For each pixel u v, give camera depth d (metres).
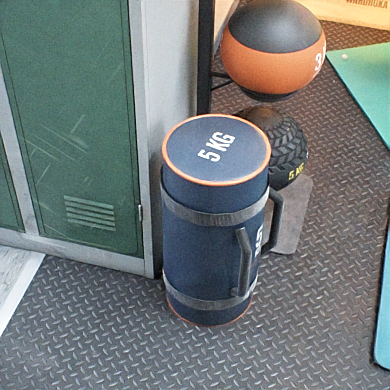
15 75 1.416
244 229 1.453
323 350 1.684
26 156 1.587
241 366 1.650
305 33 1.499
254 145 1.421
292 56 1.495
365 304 1.774
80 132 1.488
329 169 2.088
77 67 1.361
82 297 1.768
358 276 1.831
